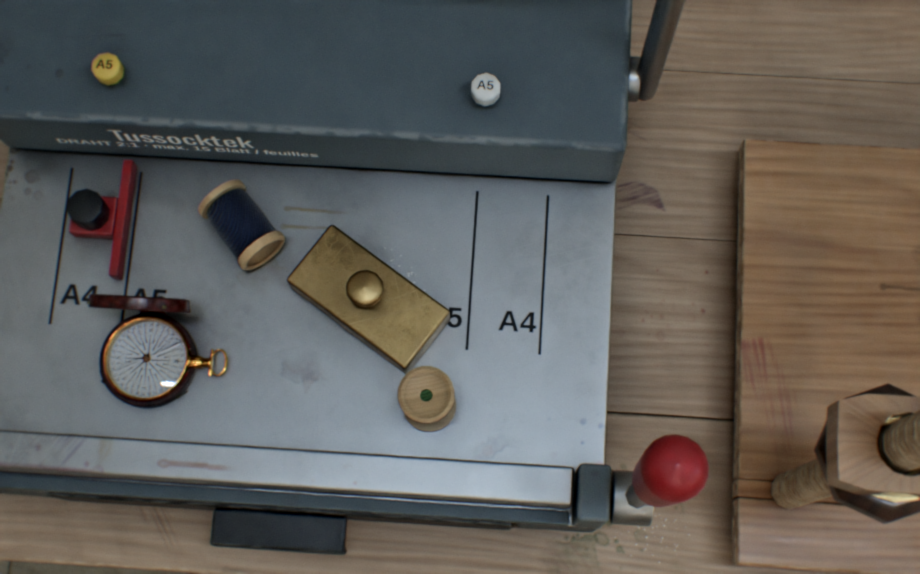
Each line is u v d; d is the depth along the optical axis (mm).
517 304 802
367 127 761
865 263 818
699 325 854
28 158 831
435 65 770
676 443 572
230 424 789
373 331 777
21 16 783
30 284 812
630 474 736
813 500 722
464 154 779
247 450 741
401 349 774
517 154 773
